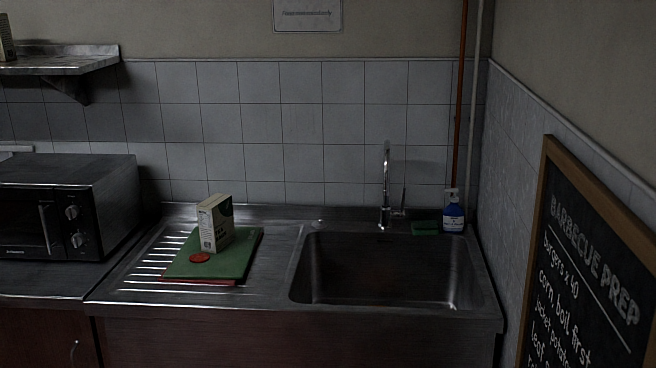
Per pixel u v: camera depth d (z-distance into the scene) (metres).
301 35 1.880
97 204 1.766
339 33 1.865
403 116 1.940
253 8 1.863
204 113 2.007
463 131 1.938
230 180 2.092
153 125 2.043
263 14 1.867
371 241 2.012
